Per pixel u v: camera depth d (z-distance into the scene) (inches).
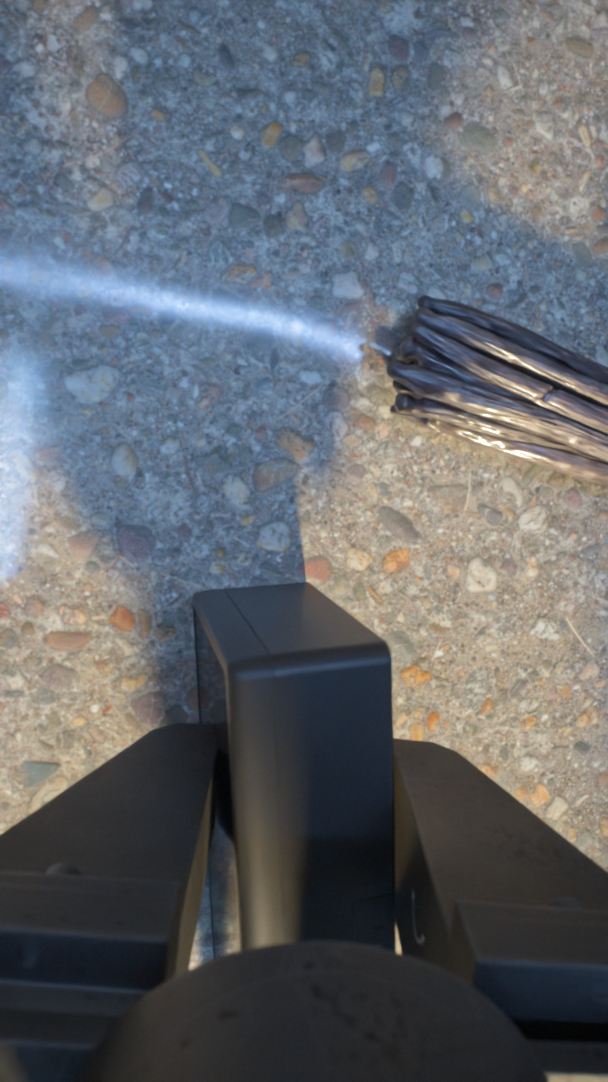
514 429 7.96
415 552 8.73
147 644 8.16
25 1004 3.70
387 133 8.03
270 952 3.30
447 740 9.15
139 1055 3.02
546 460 8.19
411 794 6.13
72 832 5.17
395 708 8.93
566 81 8.41
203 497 8.09
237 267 7.86
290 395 8.16
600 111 8.55
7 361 7.46
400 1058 2.78
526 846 5.52
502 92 8.26
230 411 8.03
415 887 5.48
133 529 7.96
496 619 9.09
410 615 8.82
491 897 4.87
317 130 7.86
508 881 5.06
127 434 7.82
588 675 9.49
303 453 8.28
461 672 9.07
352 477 8.44
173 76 7.47
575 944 4.07
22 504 7.67
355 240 8.10
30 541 7.74
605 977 3.92
